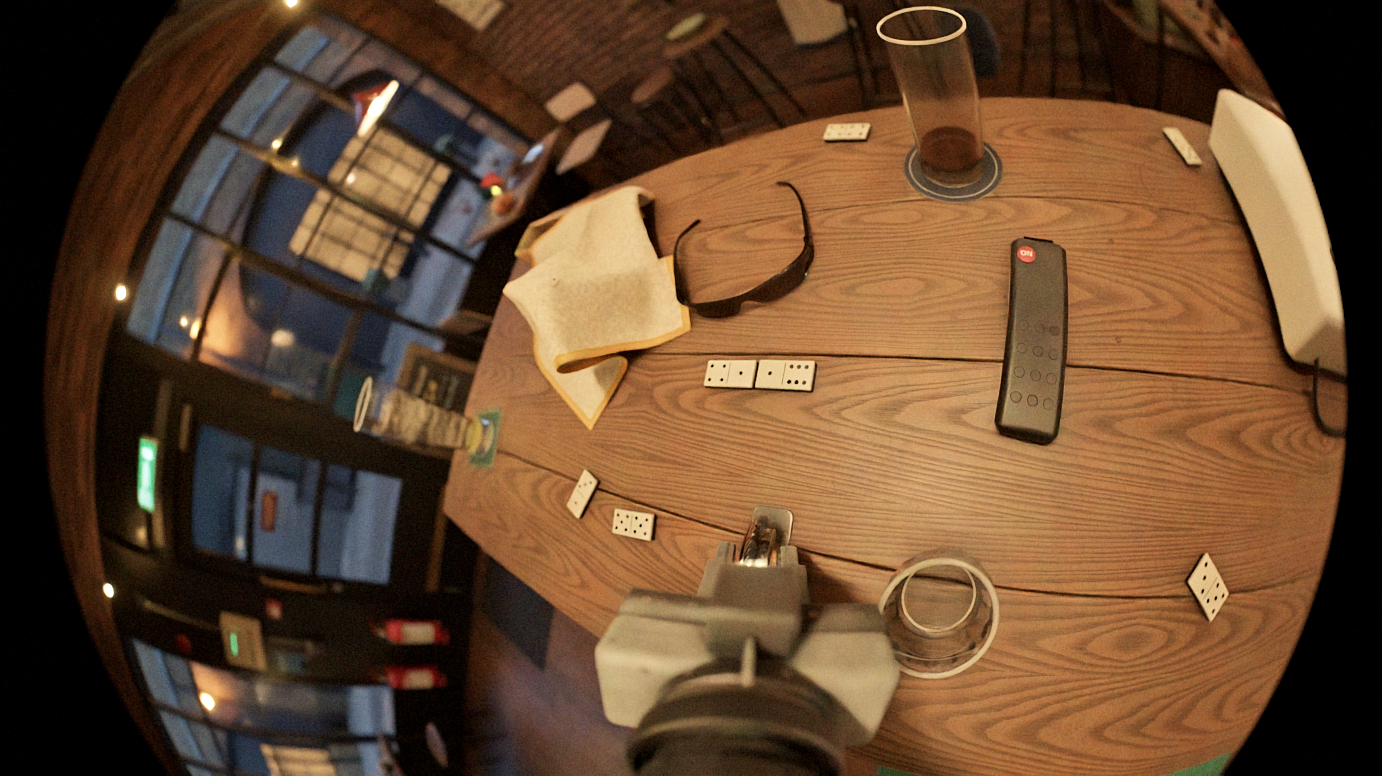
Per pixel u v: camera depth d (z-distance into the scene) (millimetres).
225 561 917
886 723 187
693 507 328
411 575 1891
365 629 1567
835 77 1720
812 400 296
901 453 246
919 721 175
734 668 106
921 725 173
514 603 1949
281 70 805
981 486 208
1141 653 97
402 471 1890
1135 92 584
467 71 1794
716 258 397
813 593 250
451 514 590
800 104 1815
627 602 153
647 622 139
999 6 853
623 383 421
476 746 1857
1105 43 440
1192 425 116
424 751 1664
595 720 1421
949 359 245
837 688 106
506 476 509
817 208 343
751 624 117
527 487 472
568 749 1444
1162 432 134
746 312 355
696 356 374
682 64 1338
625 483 379
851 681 106
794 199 361
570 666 1597
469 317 1533
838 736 85
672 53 1258
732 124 2088
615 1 1436
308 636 1244
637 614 146
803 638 128
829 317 306
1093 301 182
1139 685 87
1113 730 84
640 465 374
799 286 331
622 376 424
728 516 307
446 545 2103
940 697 175
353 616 1521
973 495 210
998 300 229
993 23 969
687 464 344
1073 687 122
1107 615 127
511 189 1718
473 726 1924
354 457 1652
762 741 81
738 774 66
